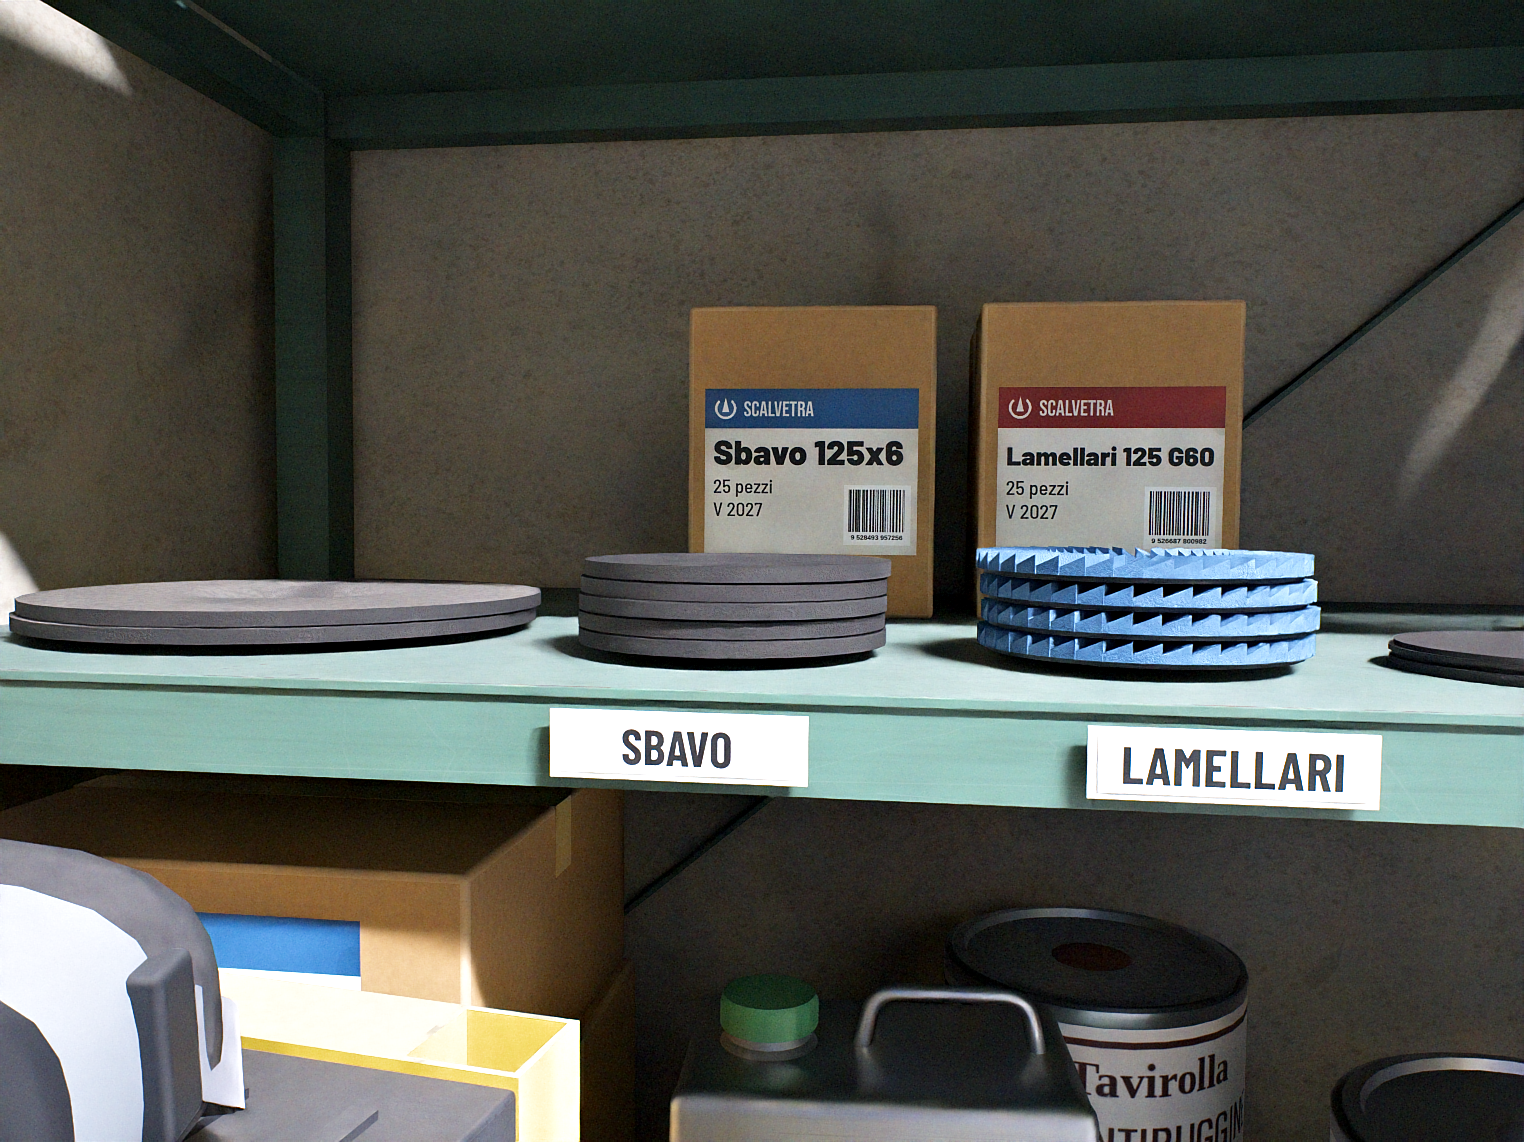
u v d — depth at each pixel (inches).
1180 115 32.14
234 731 16.47
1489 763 14.21
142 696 16.64
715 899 36.27
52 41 27.77
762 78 32.97
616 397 35.88
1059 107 31.91
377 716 16.16
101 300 29.54
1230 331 24.80
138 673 16.56
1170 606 16.36
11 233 26.63
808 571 17.44
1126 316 25.04
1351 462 33.06
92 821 20.93
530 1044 11.10
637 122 33.52
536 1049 11.08
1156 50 30.76
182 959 7.35
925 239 34.35
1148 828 34.35
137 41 27.67
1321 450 33.15
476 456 36.59
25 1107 6.23
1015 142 33.86
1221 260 33.25
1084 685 16.15
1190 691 15.68
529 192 35.92
